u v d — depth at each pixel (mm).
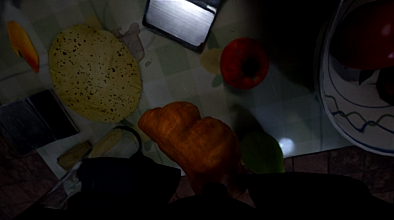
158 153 330
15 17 250
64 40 254
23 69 282
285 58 245
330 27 154
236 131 298
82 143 332
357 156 1158
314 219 60
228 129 131
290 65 248
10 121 289
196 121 131
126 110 295
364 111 240
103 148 241
